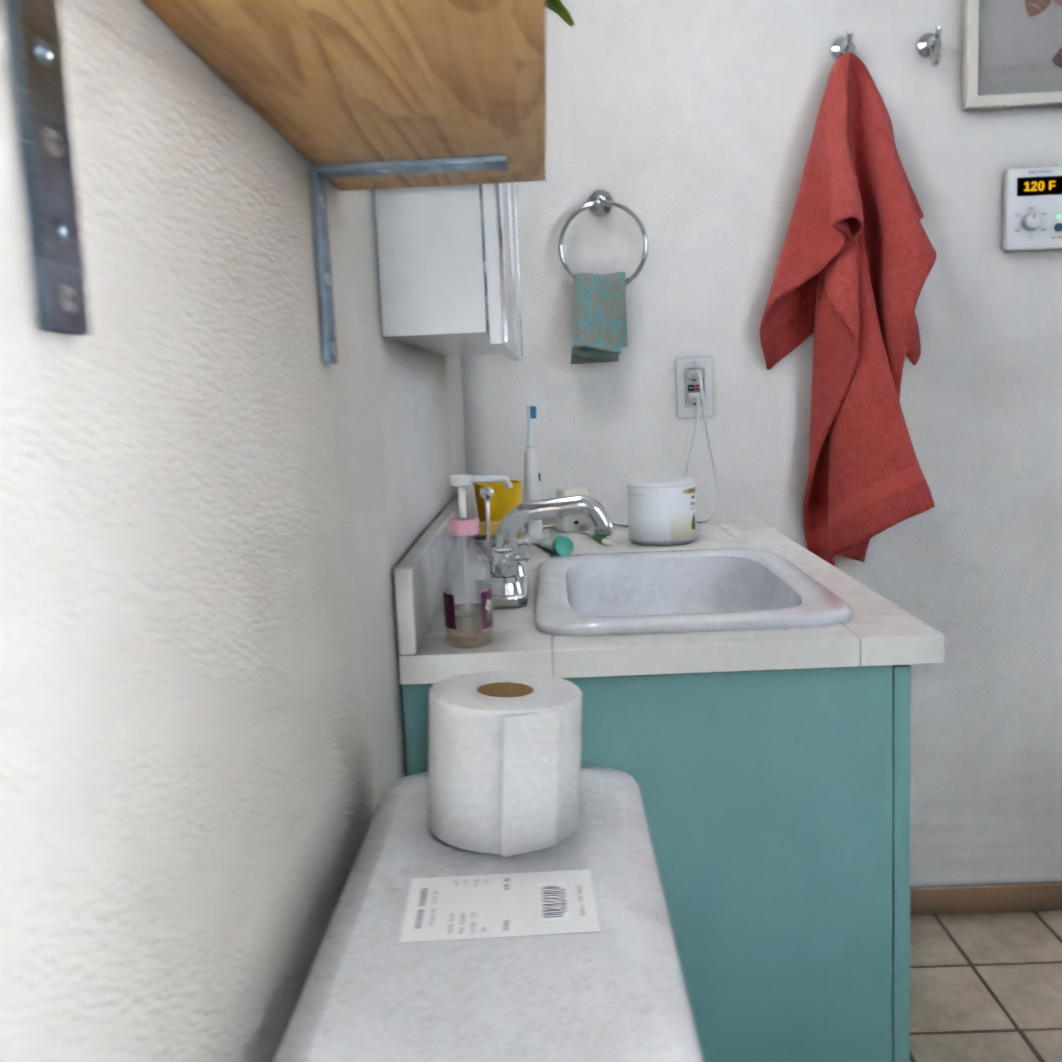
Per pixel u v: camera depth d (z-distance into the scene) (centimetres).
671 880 110.3
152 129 45.3
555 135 199.7
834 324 195.4
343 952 59.9
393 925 62.6
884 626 110.1
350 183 83.2
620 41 197.3
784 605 131.6
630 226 201.7
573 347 195.3
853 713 107.7
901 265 186.6
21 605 32.5
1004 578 209.7
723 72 197.8
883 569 209.8
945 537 208.8
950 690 212.9
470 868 69.7
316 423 74.9
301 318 71.6
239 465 55.9
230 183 56.4
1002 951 203.2
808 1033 112.4
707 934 111.1
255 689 57.1
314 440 74.0
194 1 44.1
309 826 67.9
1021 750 214.4
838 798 108.9
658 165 200.2
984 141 198.8
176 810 44.8
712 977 111.7
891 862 109.7
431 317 106.1
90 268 38.5
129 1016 39.2
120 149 41.7
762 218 201.2
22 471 32.9
